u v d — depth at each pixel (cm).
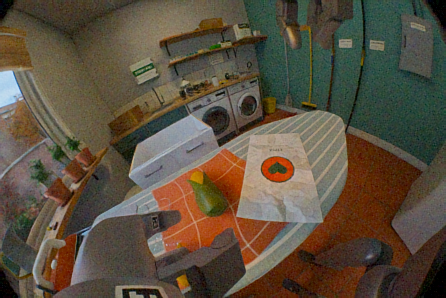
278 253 14.8
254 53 204.3
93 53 93.3
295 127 39.3
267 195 23.9
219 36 162.5
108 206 71.3
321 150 27.9
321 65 117.4
